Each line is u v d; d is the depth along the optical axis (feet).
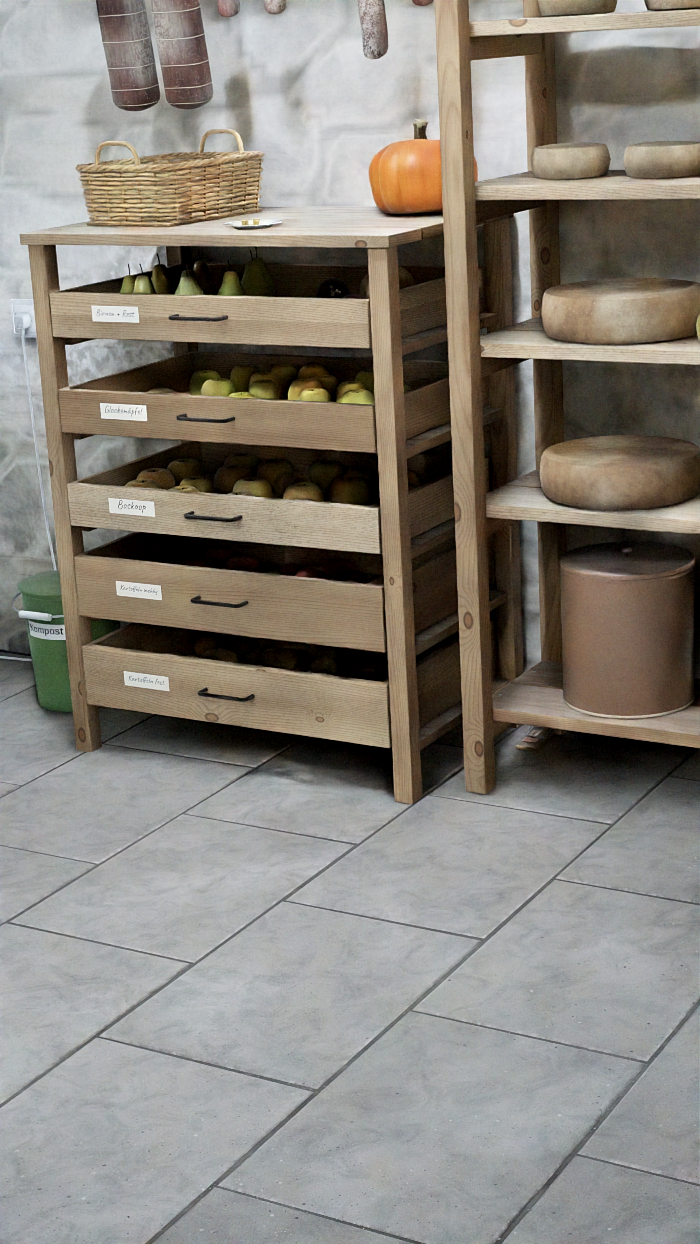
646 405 12.911
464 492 12.199
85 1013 10.153
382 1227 8.213
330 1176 8.597
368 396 12.409
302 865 11.807
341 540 12.332
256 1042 9.770
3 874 11.896
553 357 11.835
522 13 12.647
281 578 12.633
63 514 13.381
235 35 13.693
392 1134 8.893
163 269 13.417
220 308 12.316
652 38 12.270
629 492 11.896
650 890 11.211
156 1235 8.260
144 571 13.161
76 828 12.532
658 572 12.124
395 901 11.257
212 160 12.895
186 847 12.150
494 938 10.732
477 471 12.165
